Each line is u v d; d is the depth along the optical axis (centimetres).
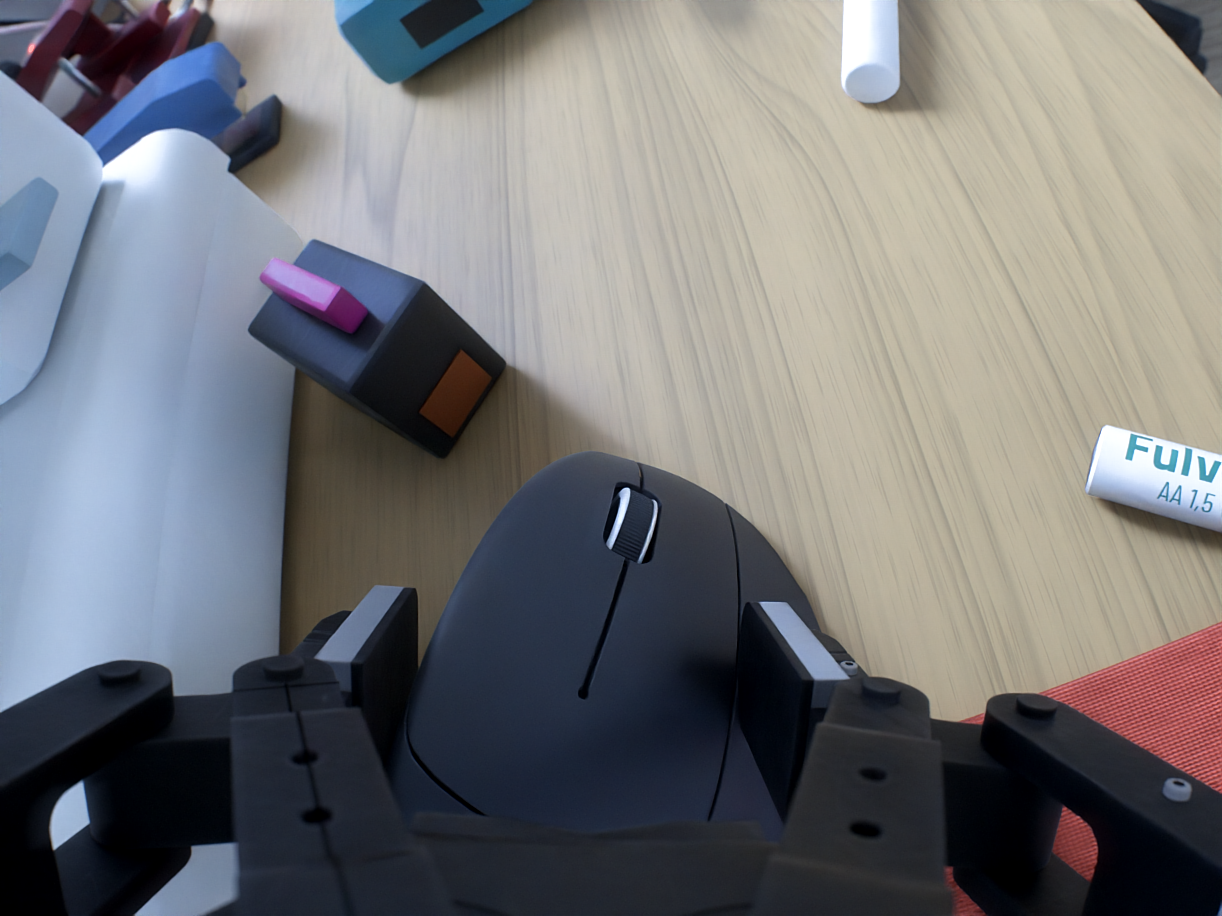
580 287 22.7
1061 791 7.4
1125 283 16.3
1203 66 92.3
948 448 16.6
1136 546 14.2
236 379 22.2
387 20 28.4
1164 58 18.1
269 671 8.6
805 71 22.9
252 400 22.6
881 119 21.0
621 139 24.8
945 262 18.4
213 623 18.6
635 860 6.0
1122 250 16.7
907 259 18.9
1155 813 6.4
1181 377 15.0
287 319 20.7
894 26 20.8
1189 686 12.7
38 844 6.1
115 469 17.4
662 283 21.6
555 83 27.5
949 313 17.9
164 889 14.6
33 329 18.4
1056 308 16.8
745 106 23.2
